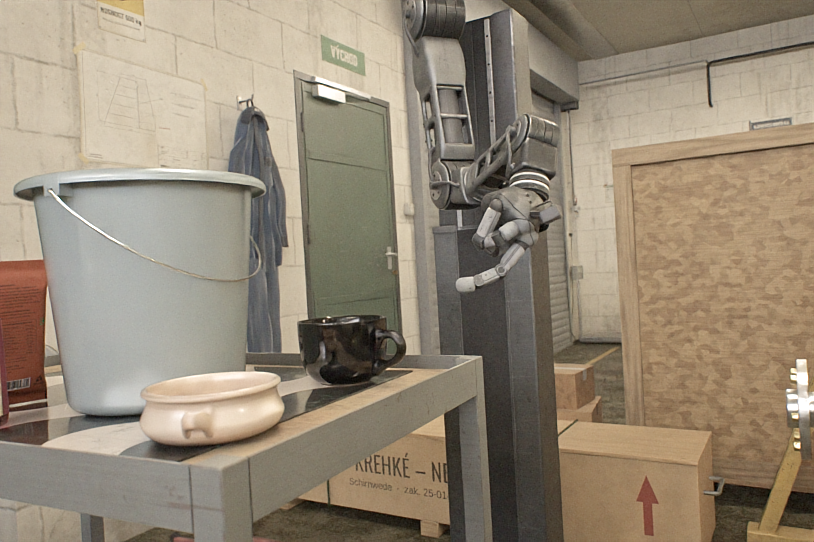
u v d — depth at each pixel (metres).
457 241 1.434
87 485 0.517
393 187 4.160
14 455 0.558
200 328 0.742
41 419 0.738
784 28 6.459
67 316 0.722
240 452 0.564
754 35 6.595
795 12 6.243
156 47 2.653
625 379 2.564
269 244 3.030
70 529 2.257
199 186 0.732
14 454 0.558
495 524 1.412
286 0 3.357
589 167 7.495
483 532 0.894
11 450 0.560
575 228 7.561
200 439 0.565
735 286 2.373
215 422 0.565
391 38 4.231
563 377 2.840
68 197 0.698
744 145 2.321
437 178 1.202
